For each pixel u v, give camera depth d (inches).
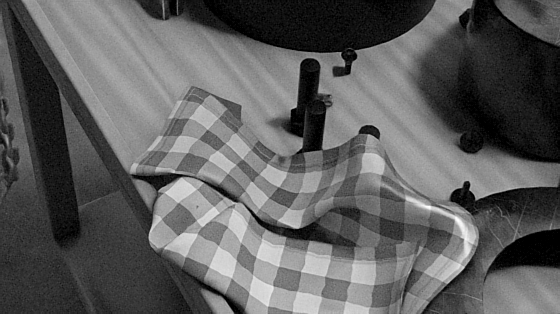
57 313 55.59
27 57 41.68
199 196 28.26
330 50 34.12
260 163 30.42
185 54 34.71
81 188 62.08
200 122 30.44
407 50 33.96
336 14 32.99
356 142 27.75
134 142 31.94
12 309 56.00
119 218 51.03
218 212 28.15
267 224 28.98
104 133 31.40
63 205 48.78
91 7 36.93
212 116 30.78
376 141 27.51
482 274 25.16
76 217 49.81
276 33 34.20
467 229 25.74
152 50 34.99
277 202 29.14
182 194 28.28
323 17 33.11
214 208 28.18
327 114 32.12
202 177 28.60
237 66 34.07
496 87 29.40
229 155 29.75
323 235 28.59
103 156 32.44
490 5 28.49
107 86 33.88
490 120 30.33
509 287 26.77
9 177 32.42
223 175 28.70
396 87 32.73
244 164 29.86
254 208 28.60
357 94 32.65
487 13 28.76
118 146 30.93
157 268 48.60
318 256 28.05
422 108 31.95
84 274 48.69
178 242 27.06
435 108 31.90
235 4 34.58
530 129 29.23
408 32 34.60
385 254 27.10
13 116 67.06
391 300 26.21
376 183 26.35
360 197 26.61
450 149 30.60
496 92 29.49
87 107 32.31
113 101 33.34
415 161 30.38
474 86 30.56
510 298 26.51
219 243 27.21
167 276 48.21
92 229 50.66
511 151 30.30
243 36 35.13
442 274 25.21
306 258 28.05
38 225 60.24
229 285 26.64
